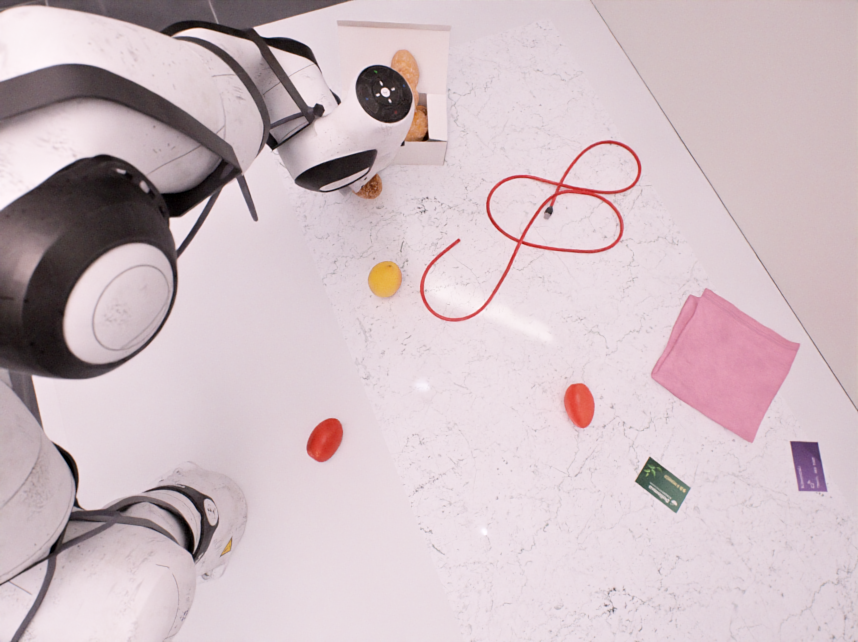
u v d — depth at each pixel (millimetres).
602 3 1044
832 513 788
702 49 860
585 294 870
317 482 755
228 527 684
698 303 877
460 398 804
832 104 698
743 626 733
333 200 893
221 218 871
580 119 978
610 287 877
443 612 715
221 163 344
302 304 835
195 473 713
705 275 896
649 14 939
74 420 759
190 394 781
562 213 914
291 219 879
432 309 839
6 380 284
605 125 978
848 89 672
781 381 829
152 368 789
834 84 686
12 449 271
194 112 303
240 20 1912
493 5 1051
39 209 206
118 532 408
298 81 533
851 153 699
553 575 736
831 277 796
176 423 767
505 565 736
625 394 823
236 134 346
